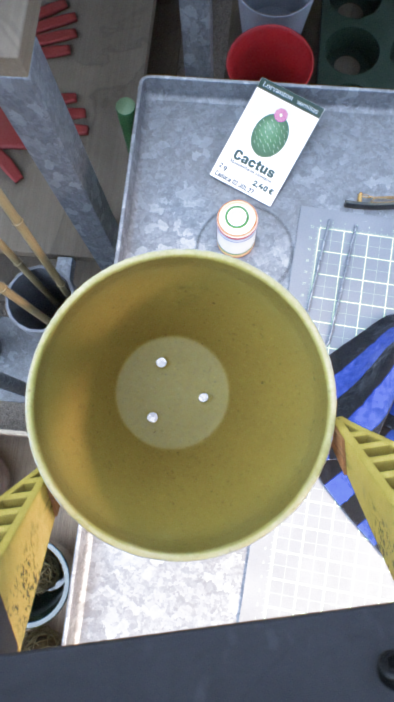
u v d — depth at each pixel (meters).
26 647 1.045
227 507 0.206
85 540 0.542
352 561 0.530
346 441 0.179
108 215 0.754
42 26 0.932
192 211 0.607
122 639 0.106
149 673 0.098
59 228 0.870
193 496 0.219
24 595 0.154
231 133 0.623
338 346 0.569
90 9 0.941
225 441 0.240
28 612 0.155
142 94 0.613
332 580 0.528
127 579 0.539
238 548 0.182
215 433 0.247
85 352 0.216
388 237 0.589
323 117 0.621
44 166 0.586
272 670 0.094
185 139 0.624
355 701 0.087
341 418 0.197
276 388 0.222
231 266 0.185
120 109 0.601
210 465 0.234
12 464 1.210
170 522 0.202
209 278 0.202
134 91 0.908
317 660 0.095
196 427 0.248
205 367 0.249
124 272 0.185
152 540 0.188
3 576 0.142
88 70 0.920
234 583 0.534
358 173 0.606
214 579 0.535
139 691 0.095
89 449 0.216
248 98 0.624
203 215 0.606
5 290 0.581
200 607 0.531
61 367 0.201
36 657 0.105
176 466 0.237
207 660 0.098
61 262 0.859
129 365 0.246
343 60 1.035
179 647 0.102
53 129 0.516
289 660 0.096
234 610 0.529
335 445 0.193
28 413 0.177
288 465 0.201
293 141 0.595
